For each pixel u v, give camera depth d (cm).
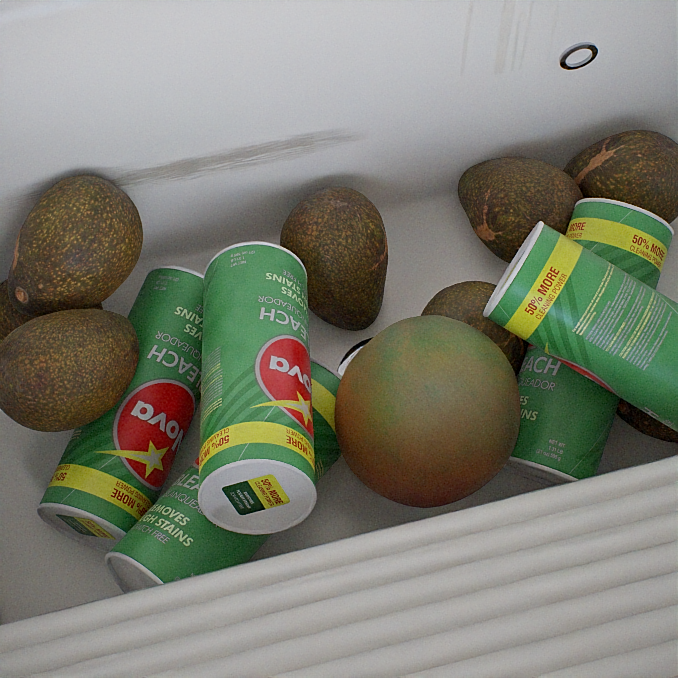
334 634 75.5
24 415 90.0
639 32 97.2
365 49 91.2
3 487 99.3
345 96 95.0
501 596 76.1
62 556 97.2
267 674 74.2
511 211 100.7
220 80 90.2
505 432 88.6
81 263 91.5
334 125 97.6
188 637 76.9
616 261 95.5
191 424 101.3
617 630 73.1
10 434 100.9
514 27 93.1
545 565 77.8
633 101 104.5
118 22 83.2
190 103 91.5
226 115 93.5
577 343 88.8
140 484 93.6
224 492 85.0
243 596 78.8
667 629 72.8
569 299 88.1
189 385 97.0
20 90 86.2
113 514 92.1
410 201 108.5
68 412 89.7
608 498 82.0
